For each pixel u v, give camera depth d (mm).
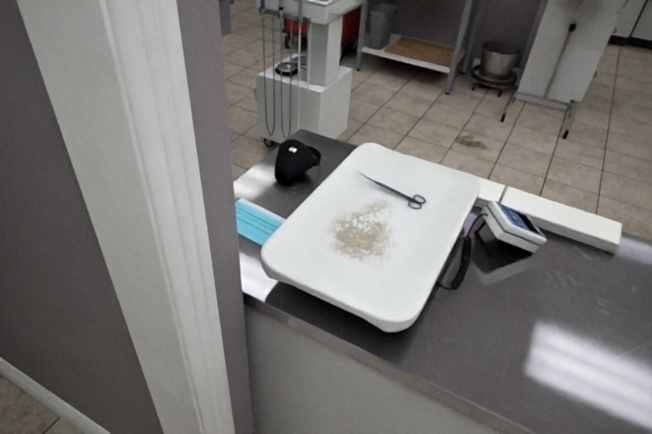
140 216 564
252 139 3088
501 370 790
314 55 2514
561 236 1068
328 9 2293
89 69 457
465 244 1009
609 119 3615
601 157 3163
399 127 3326
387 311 775
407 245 914
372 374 850
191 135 542
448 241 901
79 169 573
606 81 4194
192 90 542
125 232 604
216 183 651
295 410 1082
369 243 911
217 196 665
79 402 1416
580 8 3205
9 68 596
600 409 745
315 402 1014
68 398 1458
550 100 3617
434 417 830
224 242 727
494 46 3855
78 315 987
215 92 580
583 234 1045
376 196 1031
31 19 458
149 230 572
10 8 528
